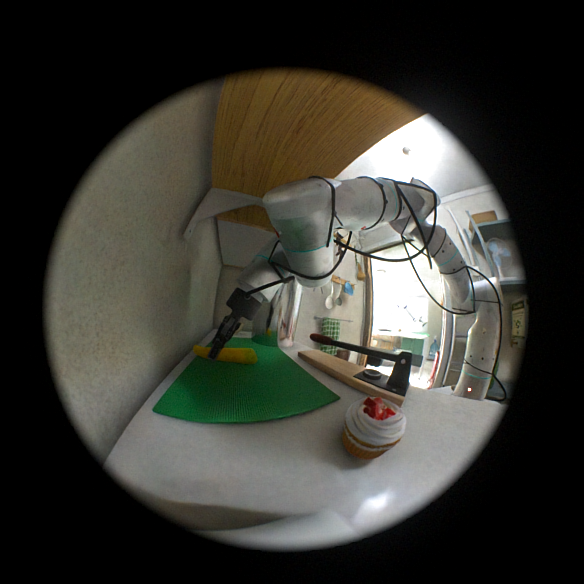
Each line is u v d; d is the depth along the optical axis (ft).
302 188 0.283
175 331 0.606
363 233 4.388
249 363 0.788
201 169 0.277
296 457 0.170
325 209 0.363
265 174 0.433
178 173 0.164
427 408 0.179
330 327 3.228
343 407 0.397
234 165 0.337
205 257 1.053
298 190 0.287
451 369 0.919
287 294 1.428
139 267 0.219
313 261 0.610
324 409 0.399
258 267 0.746
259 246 1.490
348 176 1.937
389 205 0.346
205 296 1.379
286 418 0.346
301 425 0.309
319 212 0.364
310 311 3.183
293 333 1.553
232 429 0.248
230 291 2.306
